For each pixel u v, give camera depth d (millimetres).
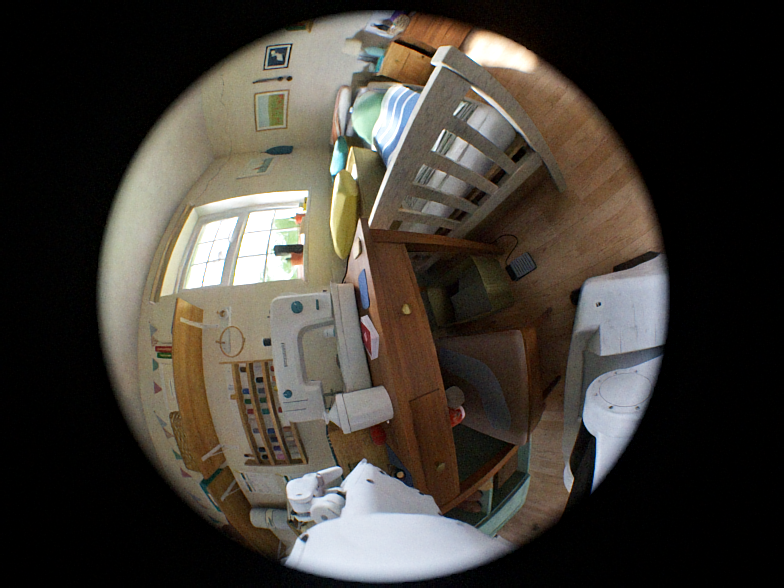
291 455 456
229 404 465
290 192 1029
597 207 190
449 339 519
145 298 329
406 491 63
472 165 307
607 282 119
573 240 329
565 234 356
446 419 286
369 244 352
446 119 178
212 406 414
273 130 964
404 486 72
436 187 404
